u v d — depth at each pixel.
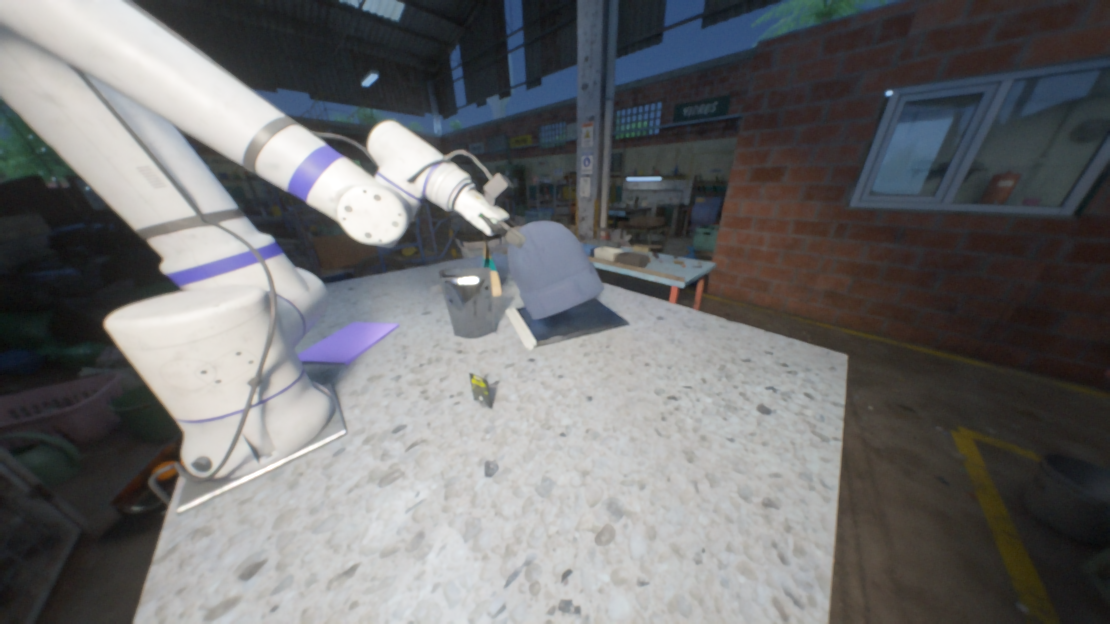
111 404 1.469
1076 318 1.928
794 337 2.628
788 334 2.681
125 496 1.118
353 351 0.798
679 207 7.505
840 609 0.937
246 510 0.416
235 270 0.508
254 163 0.394
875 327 2.665
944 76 2.019
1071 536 1.107
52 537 1.062
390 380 0.695
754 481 0.455
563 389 0.663
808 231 2.806
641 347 0.834
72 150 0.397
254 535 0.386
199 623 0.308
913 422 1.678
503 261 1.778
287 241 7.177
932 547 1.095
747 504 0.422
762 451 0.507
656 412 0.595
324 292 0.683
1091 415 1.719
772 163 2.848
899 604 0.946
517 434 0.544
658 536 0.385
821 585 0.336
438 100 15.805
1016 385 1.984
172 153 0.455
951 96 2.055
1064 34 1.686
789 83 2.593
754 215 3.086
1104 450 1.489
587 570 0.351
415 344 0.852
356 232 0.459
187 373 0.395
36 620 0.890
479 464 0.485
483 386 0.587
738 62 6.208
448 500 0.430
